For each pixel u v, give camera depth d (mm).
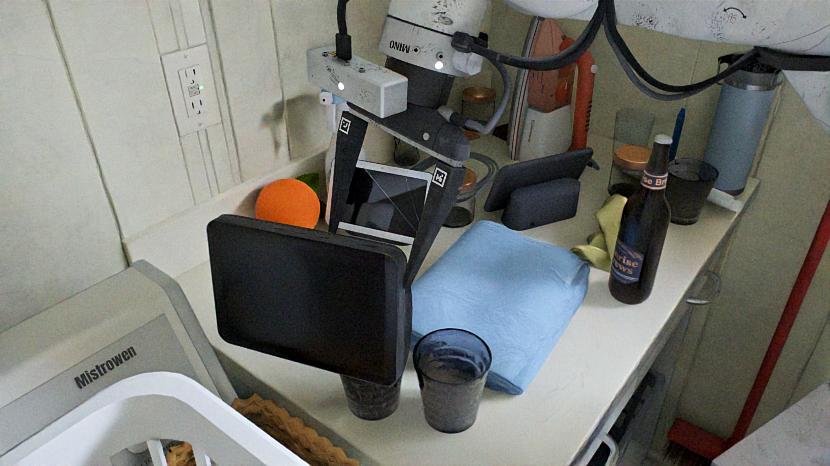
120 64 749
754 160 1149
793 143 1095
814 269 1106
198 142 876
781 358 1288
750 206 1191
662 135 739
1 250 712
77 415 363
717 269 1291
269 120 964
